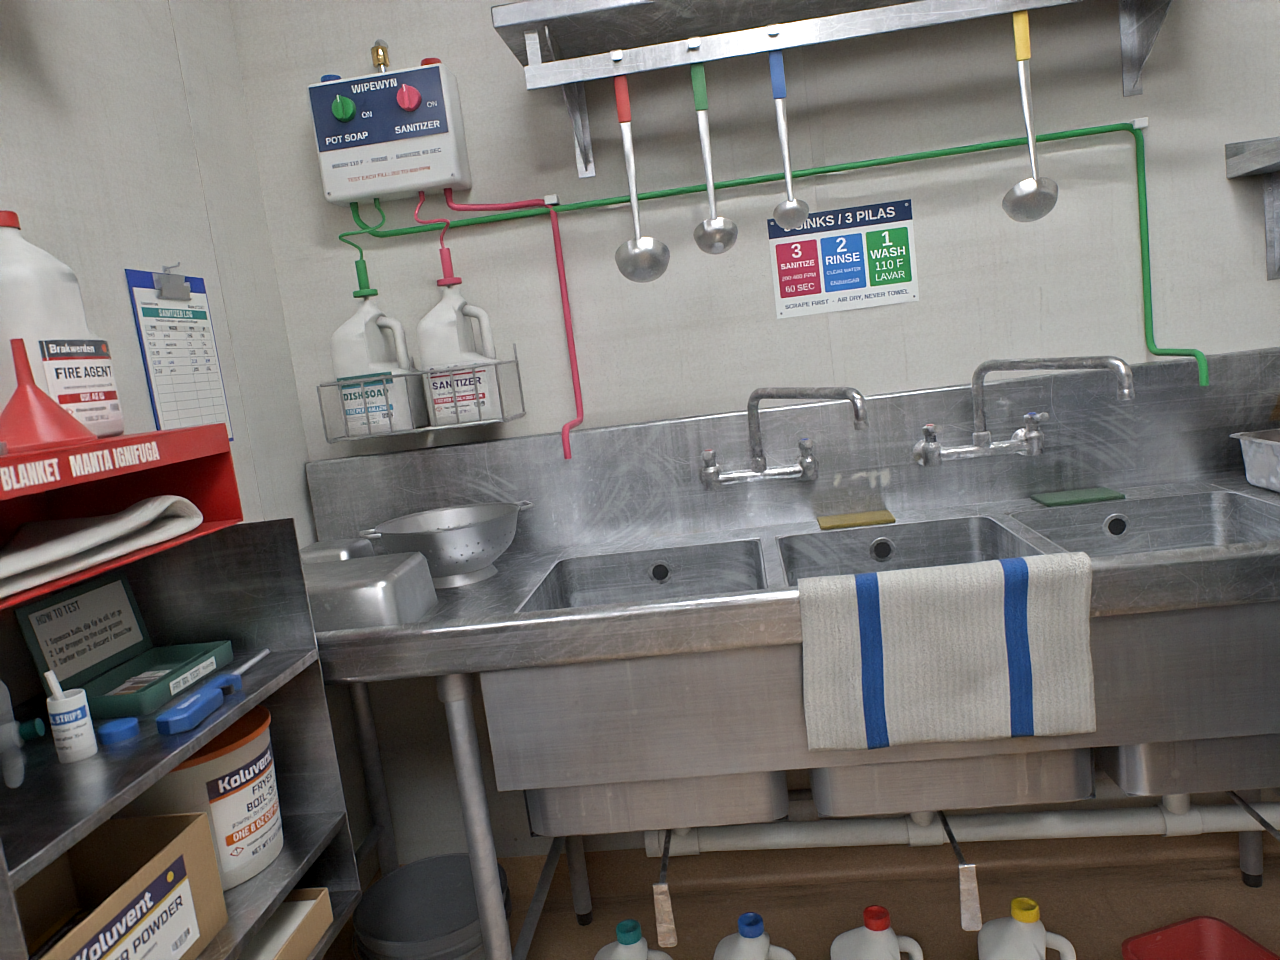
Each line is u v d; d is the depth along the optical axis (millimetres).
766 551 1718
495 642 1303
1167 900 1902
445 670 1317
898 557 1821
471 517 1946
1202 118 1825
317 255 2035
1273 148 1670
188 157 1754
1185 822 1621
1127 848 2057
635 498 1977
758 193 1927
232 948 1033
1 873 745
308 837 1270
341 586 1427
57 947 831
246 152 1977
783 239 1932
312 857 1227
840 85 1880
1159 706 1267
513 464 1991
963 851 2094
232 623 1310
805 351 1966
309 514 2079
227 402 1795
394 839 2230
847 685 1258
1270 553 1185
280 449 1981
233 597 1304
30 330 1093
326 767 1329
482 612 1537
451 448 1999
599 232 1969
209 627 1314
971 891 1322
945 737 1255
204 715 1059
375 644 1321
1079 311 1901
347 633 1330
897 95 1872
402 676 1326
